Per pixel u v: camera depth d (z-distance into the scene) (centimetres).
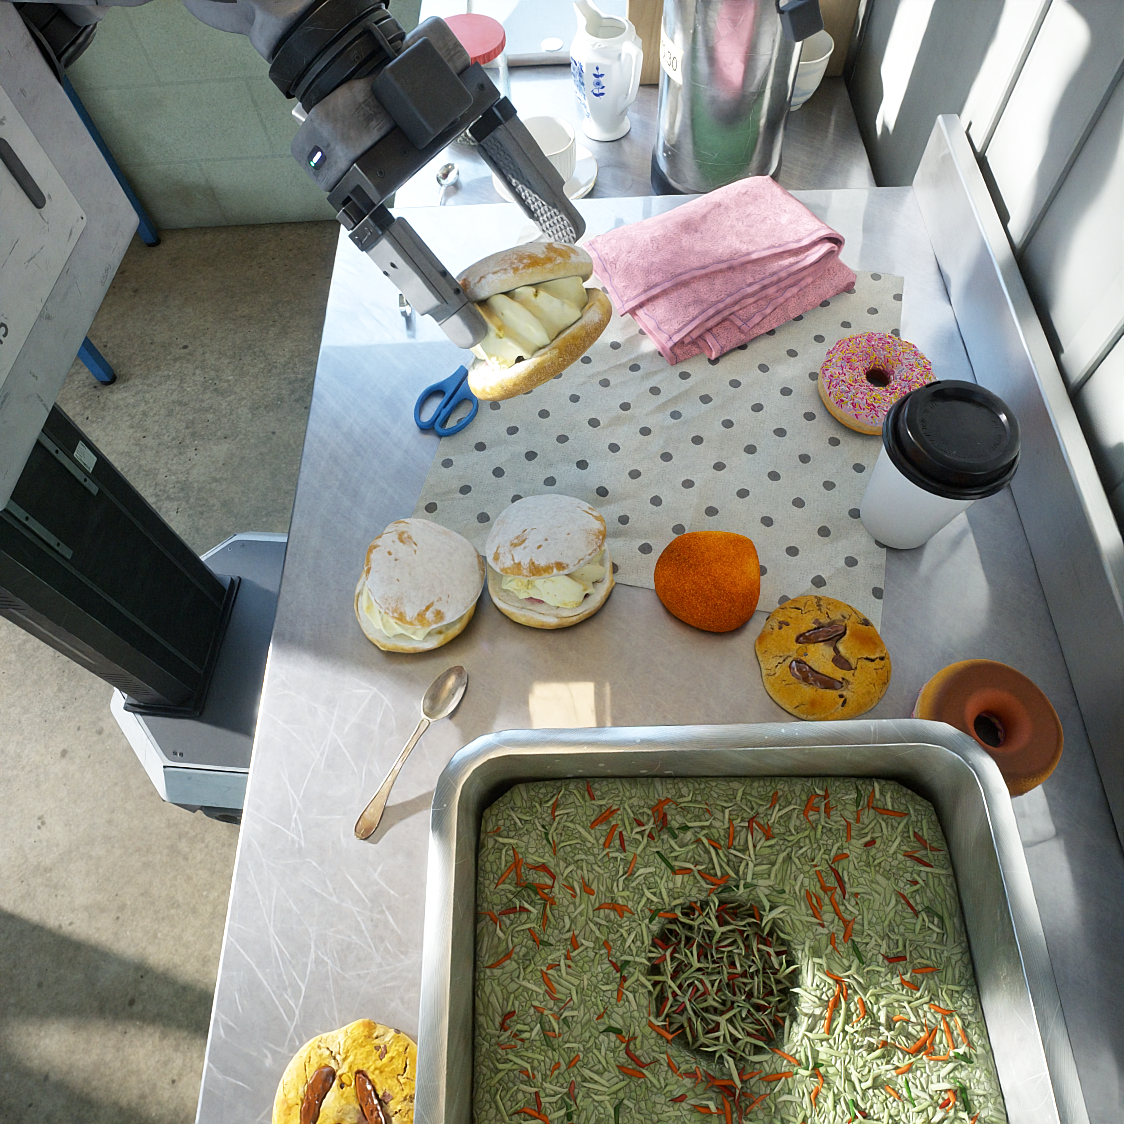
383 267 42.7
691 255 76.2
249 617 136.1
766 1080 44.0
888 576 63.4
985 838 45.3
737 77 82.0
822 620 60.0
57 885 141.1
